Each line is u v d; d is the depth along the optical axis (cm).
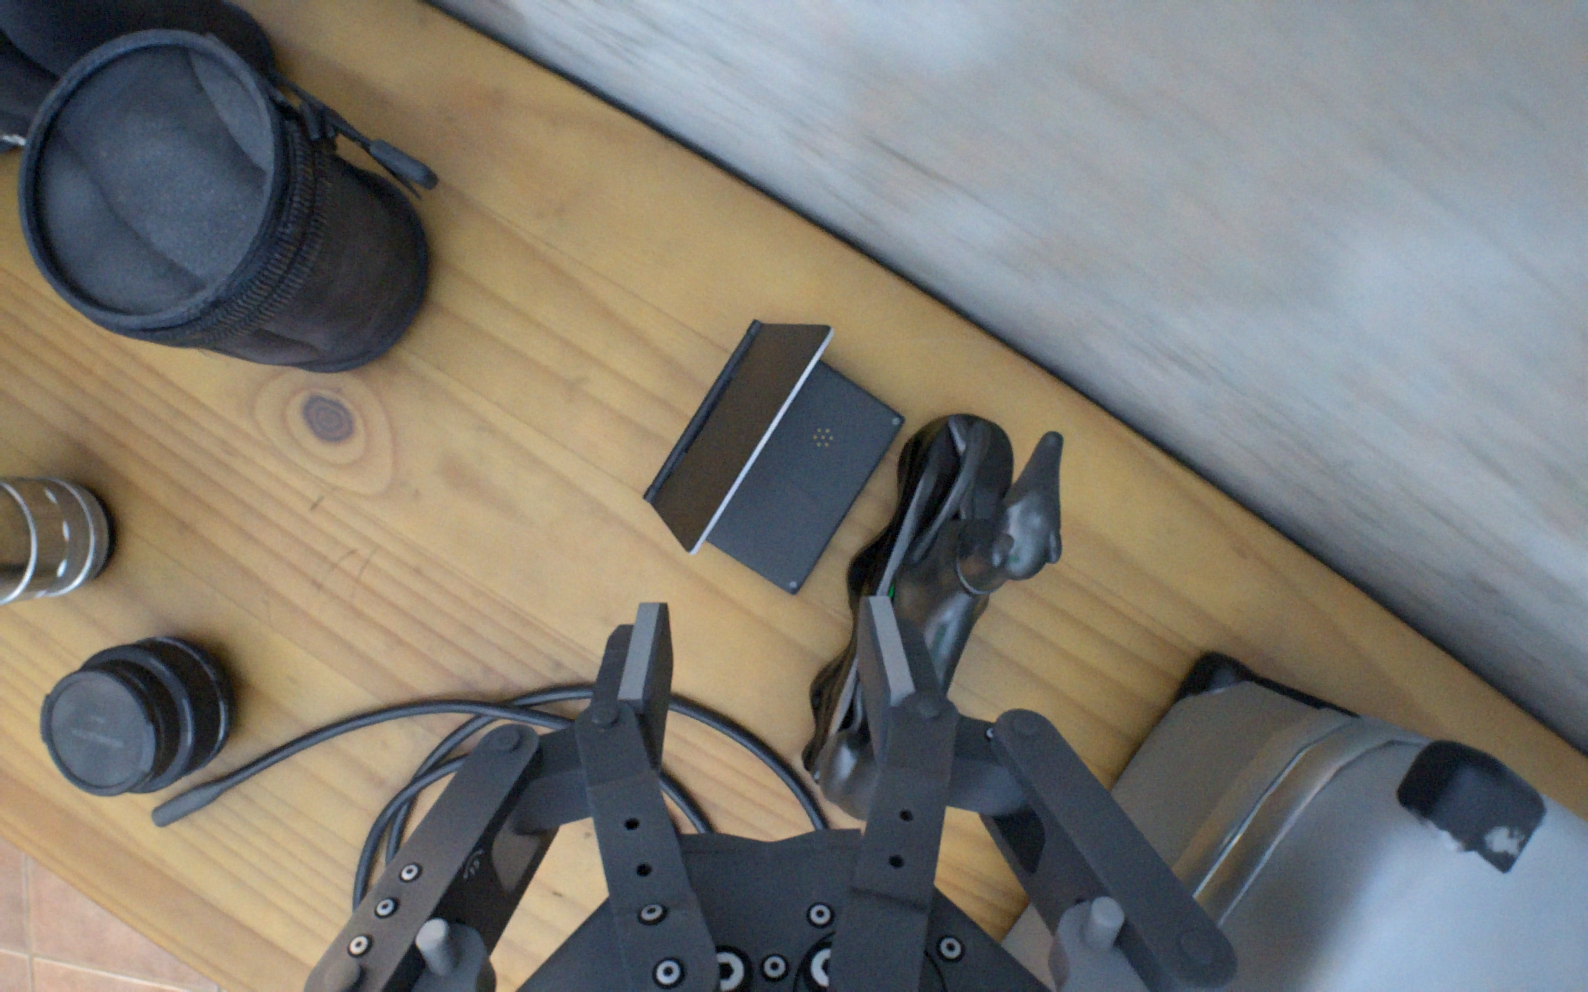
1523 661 27.7
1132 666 30.7
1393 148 11.2
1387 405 18.1
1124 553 30.5
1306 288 16.0
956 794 14.1
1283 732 23.6
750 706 30.2
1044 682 30.6
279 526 29.2
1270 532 30.7
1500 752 31.7
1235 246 16.3
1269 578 30.8
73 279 18.6
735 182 29.3
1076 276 22.3
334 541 29.3
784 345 25.4
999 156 18.7
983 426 26.9
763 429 23.0
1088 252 20.5
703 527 23.0
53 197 18.4
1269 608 30.9
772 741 30.3
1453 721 31.5
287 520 29.2
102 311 18.2
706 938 9.2
